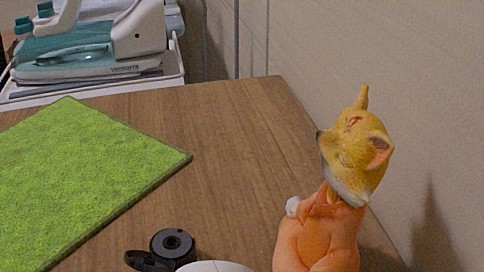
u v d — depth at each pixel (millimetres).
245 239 301
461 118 205
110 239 297
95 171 360
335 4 348
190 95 489
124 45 590
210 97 484
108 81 610
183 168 373
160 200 336
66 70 598
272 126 431
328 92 396
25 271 257
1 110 552
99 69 602
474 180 198
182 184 354
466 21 187
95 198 330
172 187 350
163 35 605
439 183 233
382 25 276
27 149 388
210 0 1099
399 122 274
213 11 1069
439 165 232
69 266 272
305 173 366
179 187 351
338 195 204
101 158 377
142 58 616
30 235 288
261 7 593
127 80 617
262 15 594
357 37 318
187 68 2191
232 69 898
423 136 246
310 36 421
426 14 222
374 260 279
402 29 252
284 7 489
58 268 269
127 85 606
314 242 234
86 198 329
